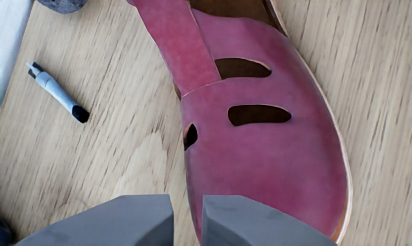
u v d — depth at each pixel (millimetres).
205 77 233
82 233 84
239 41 235
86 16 398
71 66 394
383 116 259
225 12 294
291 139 233
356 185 258
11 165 405
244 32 236
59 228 87
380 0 274
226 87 237
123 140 348
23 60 428
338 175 235
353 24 279
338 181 234
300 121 236
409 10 264
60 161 377
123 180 340
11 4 441
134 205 107
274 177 231
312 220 227
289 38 293
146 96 347
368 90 266
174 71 240
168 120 332
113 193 342
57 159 379
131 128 347
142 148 338
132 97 353
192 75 235
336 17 285
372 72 267
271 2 287
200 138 247
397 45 263
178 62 235
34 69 403
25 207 385
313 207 227
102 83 372
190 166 258
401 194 246
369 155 258
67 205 363
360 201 255
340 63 278
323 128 240
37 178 386
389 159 253
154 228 88
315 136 236
